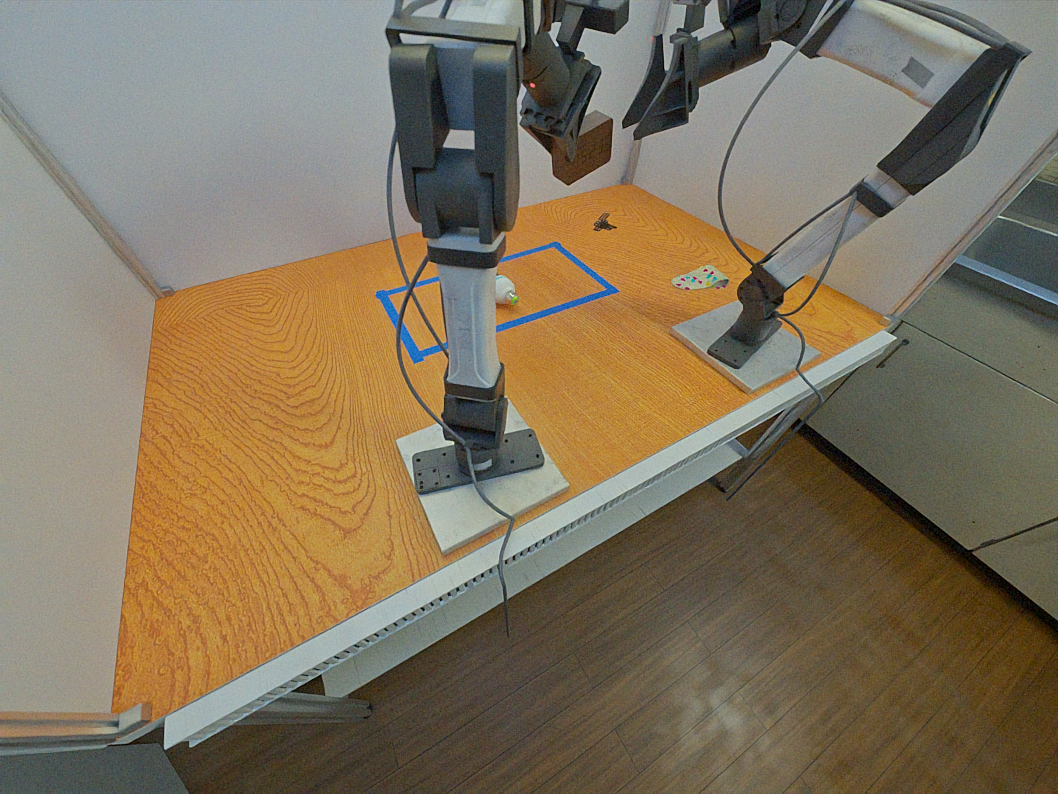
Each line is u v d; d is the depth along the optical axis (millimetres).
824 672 1101
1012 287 953
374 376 735
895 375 1250
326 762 979
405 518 549
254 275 968
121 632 456
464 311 389
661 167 1224
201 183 814
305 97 802
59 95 647
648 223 1154
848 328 829
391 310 871
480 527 522
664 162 1208
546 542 560
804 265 613
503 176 298
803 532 1371
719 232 1117
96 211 760
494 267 356
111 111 687
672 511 1424
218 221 873
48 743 334
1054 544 1059
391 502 565
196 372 742
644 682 1088
